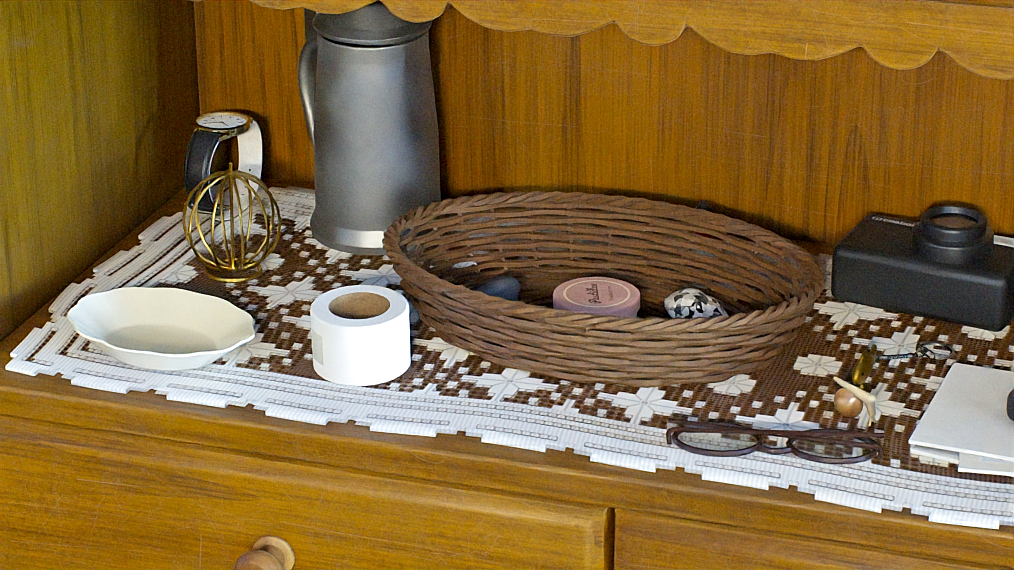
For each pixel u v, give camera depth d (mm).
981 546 1405
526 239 1778
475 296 1557
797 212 1770
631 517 1473
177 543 1576
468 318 1576
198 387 1568
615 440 1495
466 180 1841
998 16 1364
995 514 1417
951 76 1699
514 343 1565
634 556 1477
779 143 1755
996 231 1731
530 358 1568
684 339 1528
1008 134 1702
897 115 1721
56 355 1604
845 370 1586
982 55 1375
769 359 1579
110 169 1757
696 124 1769
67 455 1576
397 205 1741
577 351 1545
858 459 1465
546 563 1497
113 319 1629
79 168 1712
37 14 1629
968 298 1624
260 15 1841
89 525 1592
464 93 1815
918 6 1376
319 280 1712
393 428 1511
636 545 1474
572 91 1788
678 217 1686
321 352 1563
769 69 1737
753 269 1722
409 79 1716
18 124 1623
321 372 1571
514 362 1574
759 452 1480
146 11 1781
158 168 1831
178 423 1541
